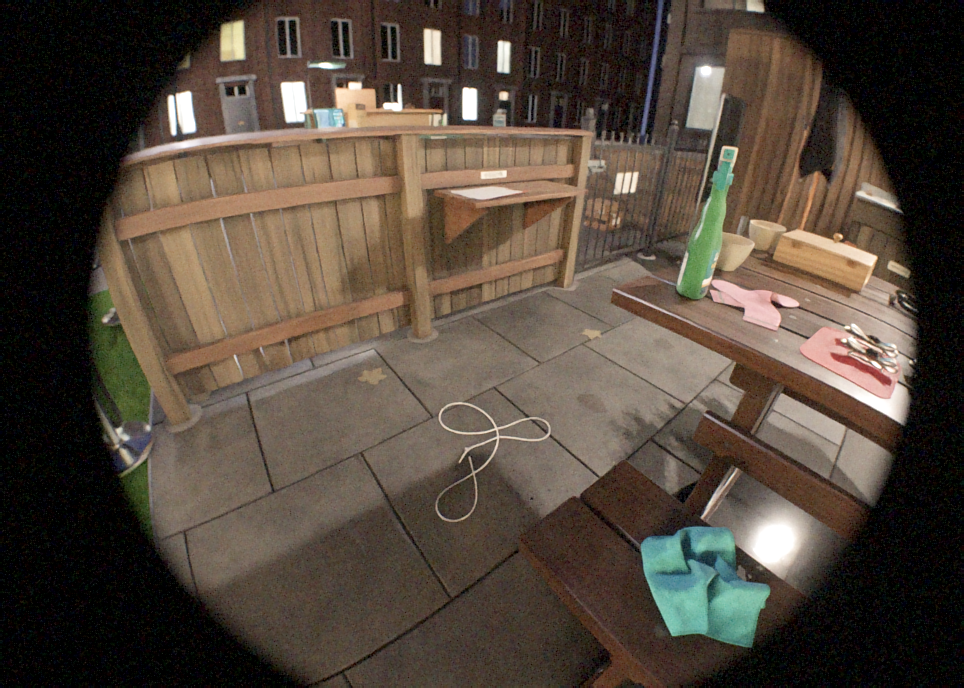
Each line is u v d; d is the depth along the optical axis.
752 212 3.050
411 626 0.792
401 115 3.304
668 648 0.455
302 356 1.596
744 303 0.642
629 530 0.584
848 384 0.444
